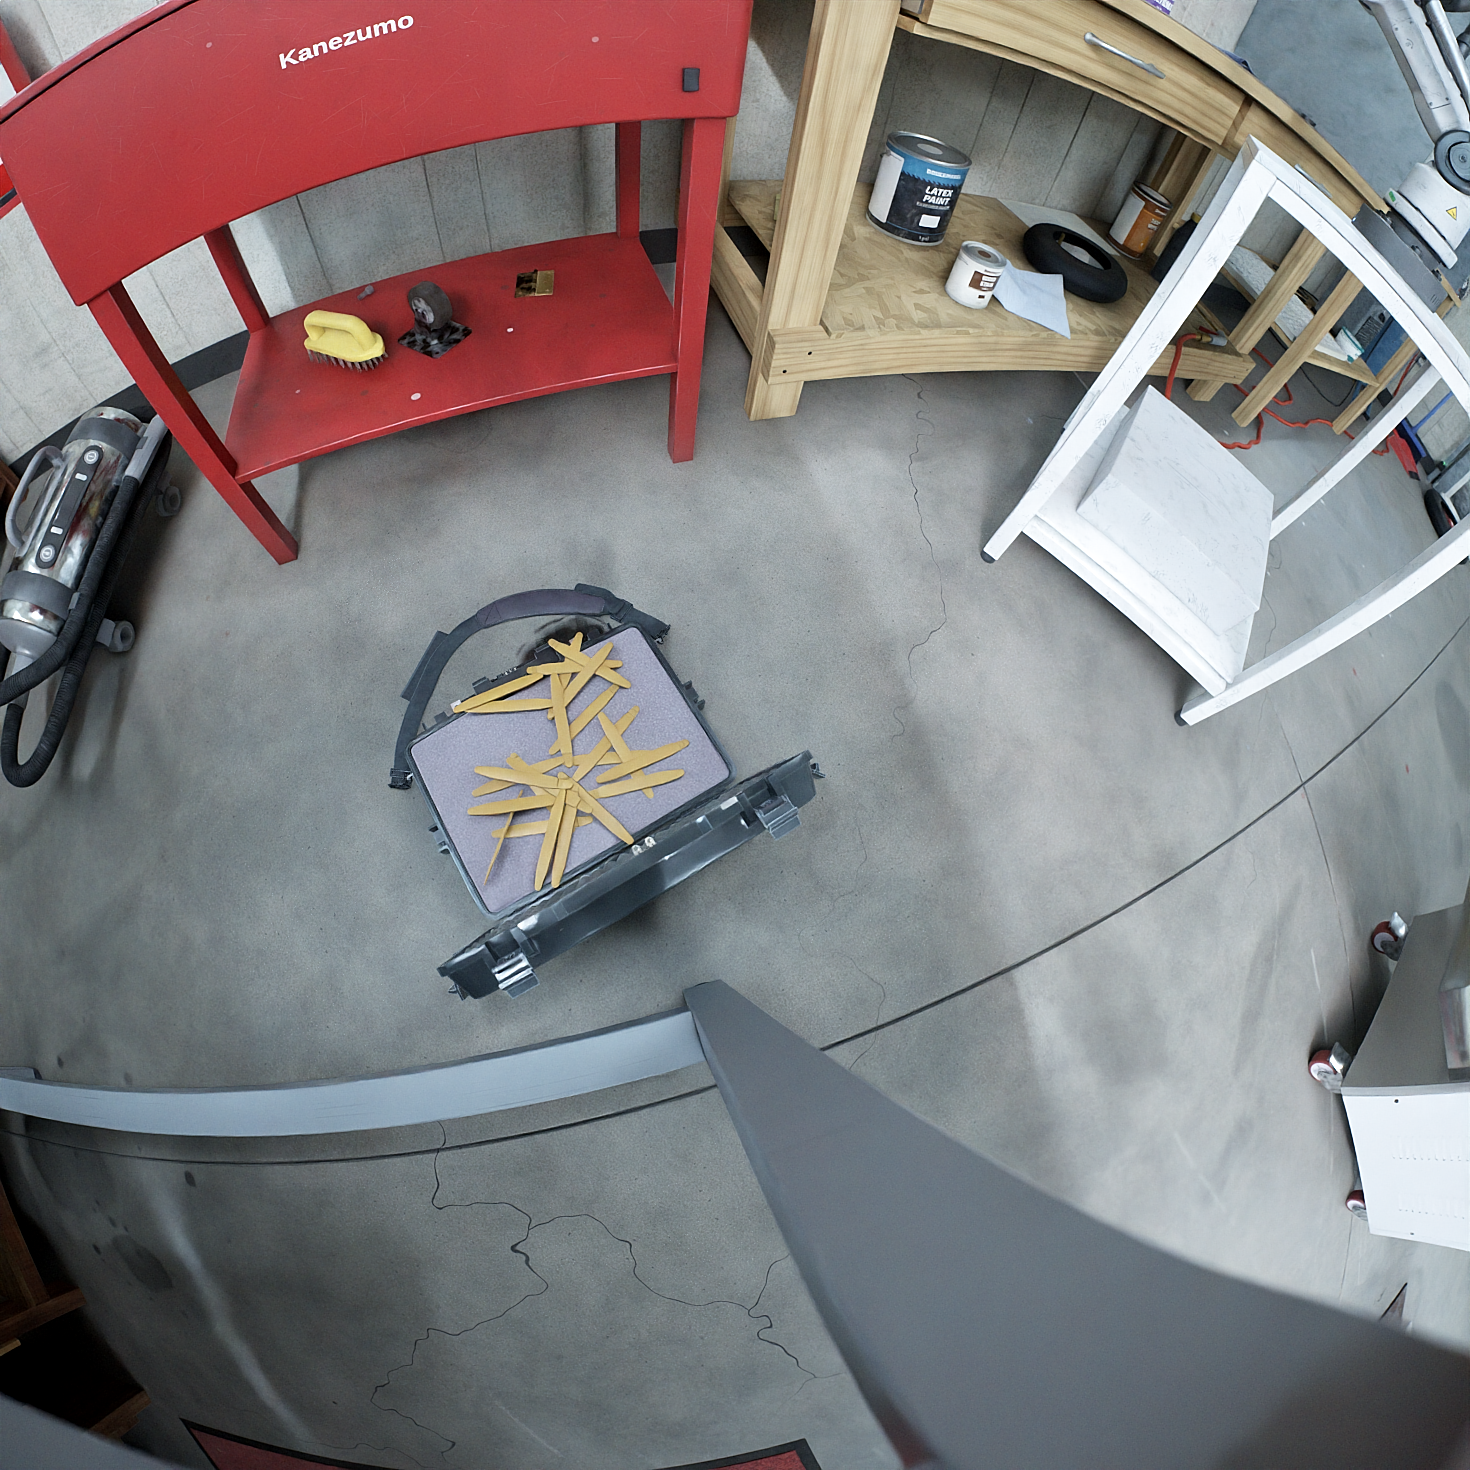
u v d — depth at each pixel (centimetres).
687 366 82.1
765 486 101.3
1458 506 143.6
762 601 93.4
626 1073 50.2
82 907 66.6
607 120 44.8
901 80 86.2
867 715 88.2
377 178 82.5
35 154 15.5
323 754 80.0
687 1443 47.5
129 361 46.1
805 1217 11.9
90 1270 39.1
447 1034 69.0
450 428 101.7
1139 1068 71.8
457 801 74.8
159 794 75.0
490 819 74.4
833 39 43.7
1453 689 109.5
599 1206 62.8
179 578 87.8
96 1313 34.1
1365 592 114.1
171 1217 51.0
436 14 28.0
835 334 86.6
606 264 90.2
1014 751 88.1
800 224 69.9
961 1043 72.9
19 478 90.5
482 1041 69.2
